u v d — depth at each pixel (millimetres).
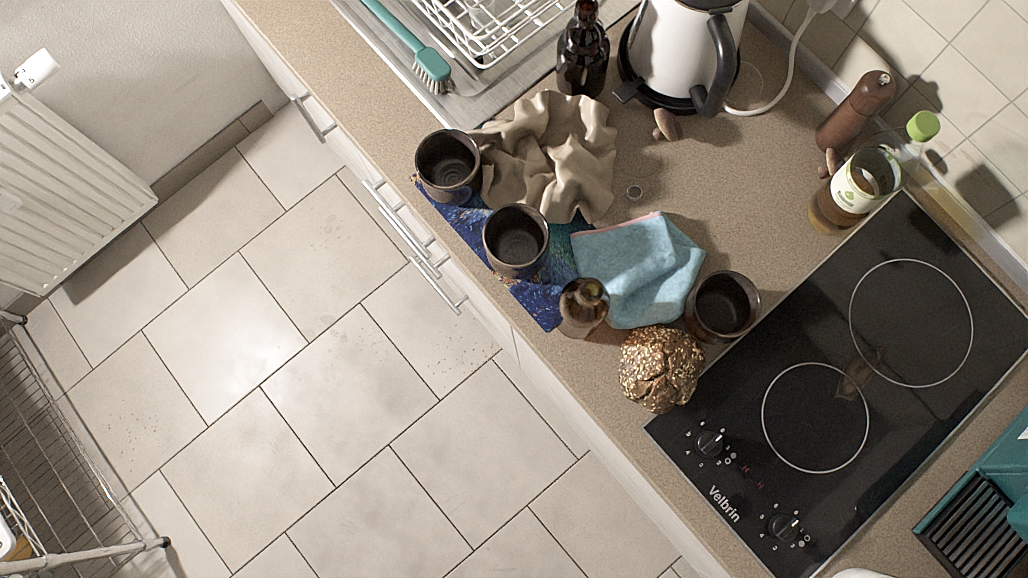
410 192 1027
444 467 1823
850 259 983
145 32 1521
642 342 931
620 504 1791
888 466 916
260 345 1909
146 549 1674
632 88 1013
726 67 852
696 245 991
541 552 1769
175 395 1882
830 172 976
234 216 1998
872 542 899
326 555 1778
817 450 924
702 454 912
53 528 1804
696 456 927
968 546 876
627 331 973
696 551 1286
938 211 1002
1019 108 791
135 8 1453
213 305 1938
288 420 1860
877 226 994
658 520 1499
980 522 882
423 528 1789
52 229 1639
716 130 1039
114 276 1966
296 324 1920
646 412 947
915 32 847
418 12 1103
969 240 991
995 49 766
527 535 1779
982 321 958
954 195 978
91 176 1603
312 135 2050
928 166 987
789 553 895
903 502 910
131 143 1755
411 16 1101
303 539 1788
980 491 869
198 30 1627
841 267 981
